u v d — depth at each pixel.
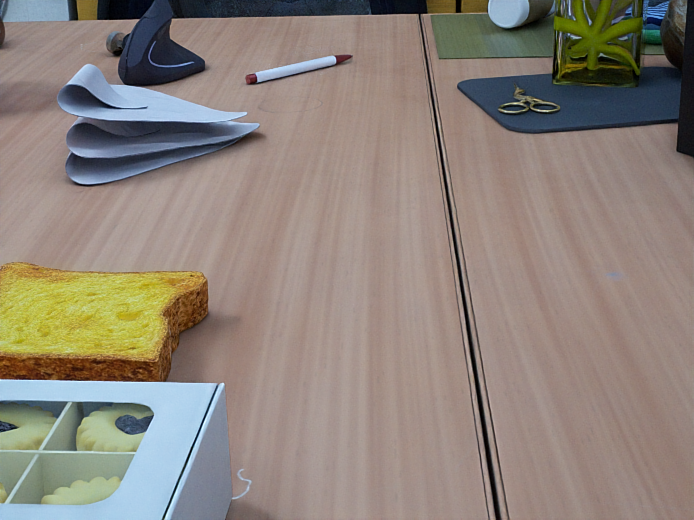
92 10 2.691
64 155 0.995
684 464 0.529
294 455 0.544
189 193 0.895
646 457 0.535
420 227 0.816
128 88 1.085
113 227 0.830
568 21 1.139
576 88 1.150
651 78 1.180
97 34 1.477
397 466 0.533
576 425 0.563
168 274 0.683
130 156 0.986
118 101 0.988
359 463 0.536
